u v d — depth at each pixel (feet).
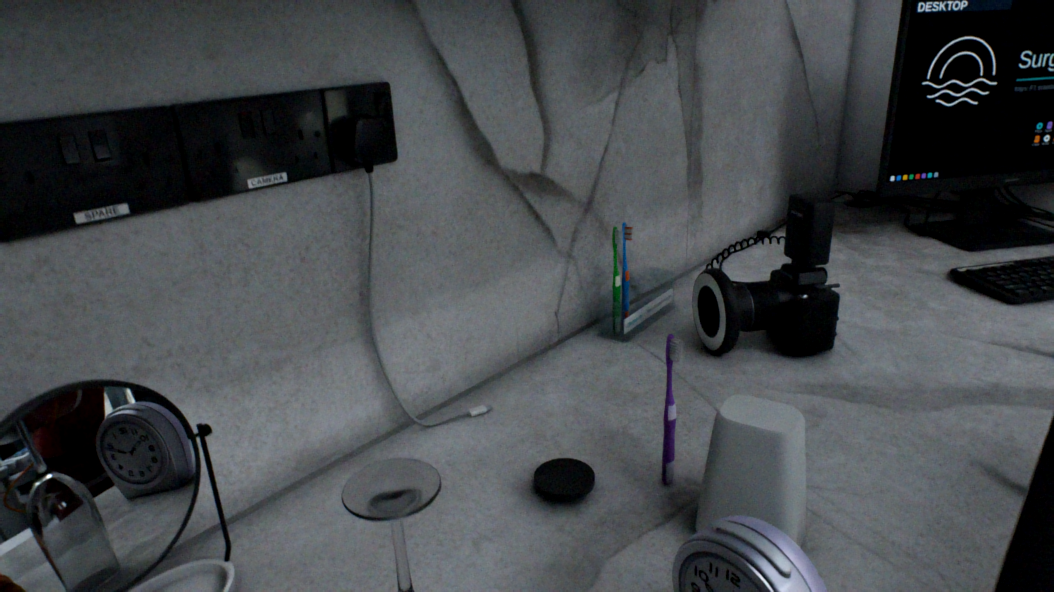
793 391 3.006
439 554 2.165
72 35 1.735
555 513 2.323
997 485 2.358
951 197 5.694
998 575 2.009
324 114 2.279
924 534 2.154
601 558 2.119
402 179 2.602
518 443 2.723
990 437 2.622
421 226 2.719
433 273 2.819
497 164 2.964
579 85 3.265
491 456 2.649
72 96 1.762
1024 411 2.779
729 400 2.104
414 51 2.521
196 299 2.110
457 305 2.961
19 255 1.748
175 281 2.052
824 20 5.301
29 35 1.670
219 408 2.241
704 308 3.457
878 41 5.717
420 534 2.255
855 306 3.842
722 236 4.751
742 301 3.258
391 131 2.483
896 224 5.273
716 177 4.503
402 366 2.797
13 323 1.768
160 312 2.038
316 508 2.402
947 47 4.256
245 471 2.360
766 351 3.375
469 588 2.028
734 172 4.685
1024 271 4.009
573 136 3.311
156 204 1.939
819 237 3.191
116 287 1.934
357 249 2.515
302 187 2.299
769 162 5.082
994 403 2.845
